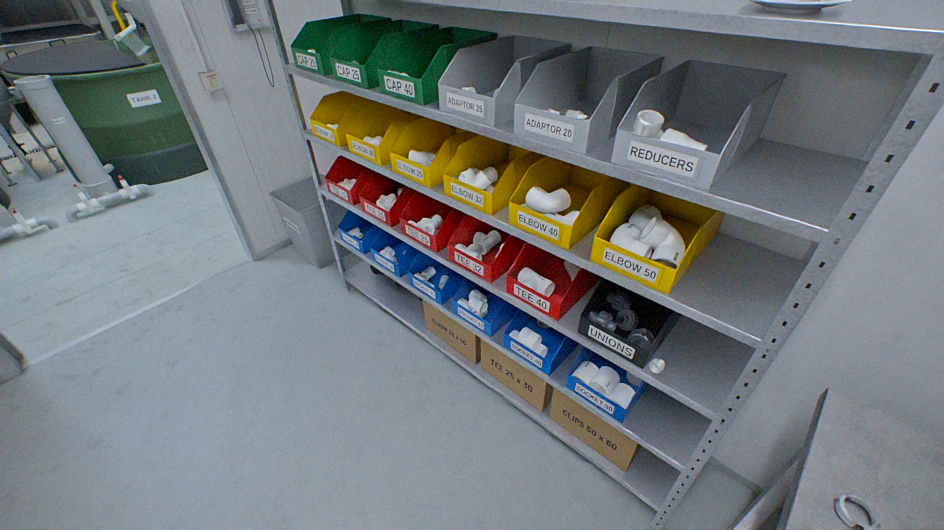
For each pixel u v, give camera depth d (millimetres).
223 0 2056
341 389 1978
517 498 1580
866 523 687
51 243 3005
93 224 3193
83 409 1929
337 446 1759
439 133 1663
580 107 1222
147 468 1706
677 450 1280
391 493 1606
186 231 3083
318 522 1533
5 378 2056
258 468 1694
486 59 1293
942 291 938
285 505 1581
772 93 910
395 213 1758
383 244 2072
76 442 1802
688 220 1238
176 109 3539
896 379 1082
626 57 1141
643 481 1482
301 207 2748
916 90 570
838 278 1064
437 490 1610
